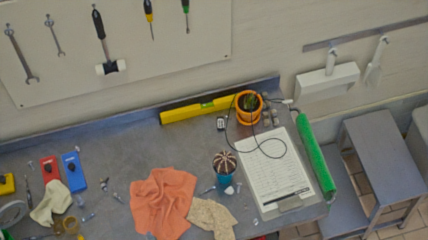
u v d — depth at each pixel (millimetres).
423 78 2762
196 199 2130
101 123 2259
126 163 2213
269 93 2367
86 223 2093
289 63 2343
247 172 2184
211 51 2113
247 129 2283
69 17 1779
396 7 2233
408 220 2914
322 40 2276
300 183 2159
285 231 3008
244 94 2252
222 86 2344
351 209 2828
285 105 2337
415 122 2729
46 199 2089
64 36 1840
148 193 2135
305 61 2363
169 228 2057
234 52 2181
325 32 2238
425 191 2631
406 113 3009
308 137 2312
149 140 2263
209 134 2273
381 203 2605
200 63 2154
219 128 2274
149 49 2008
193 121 2304
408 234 2989
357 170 3177
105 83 2094
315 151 2276
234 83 2351
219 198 2137
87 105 2196
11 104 2066
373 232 2998
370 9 2197
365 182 3140
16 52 1798
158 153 2234
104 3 1772
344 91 2578
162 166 2205
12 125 2168
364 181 3143
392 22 2309
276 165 2198
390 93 2793
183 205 2100
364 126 2807
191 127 2290
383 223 2916
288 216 2098
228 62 2222
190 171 2193
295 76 2435
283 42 2215
